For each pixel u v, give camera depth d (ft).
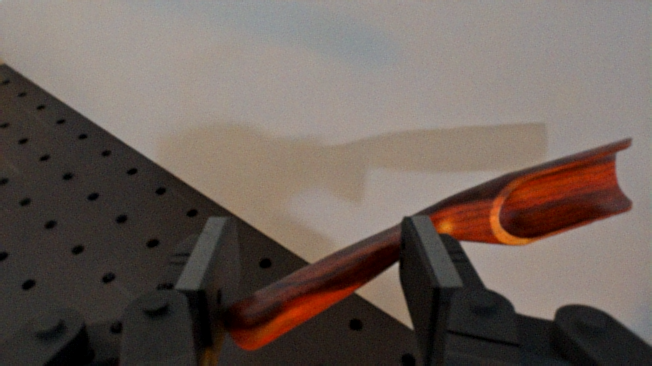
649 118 0.577
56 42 1.668
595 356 0.241
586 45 0.576
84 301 1.300
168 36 1.172
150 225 1.508
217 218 0.406
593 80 0.595
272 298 0.366
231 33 1.007
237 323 0.349
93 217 1.529
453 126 0.780
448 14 0.669
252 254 1.430
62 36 1.601
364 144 0.946
